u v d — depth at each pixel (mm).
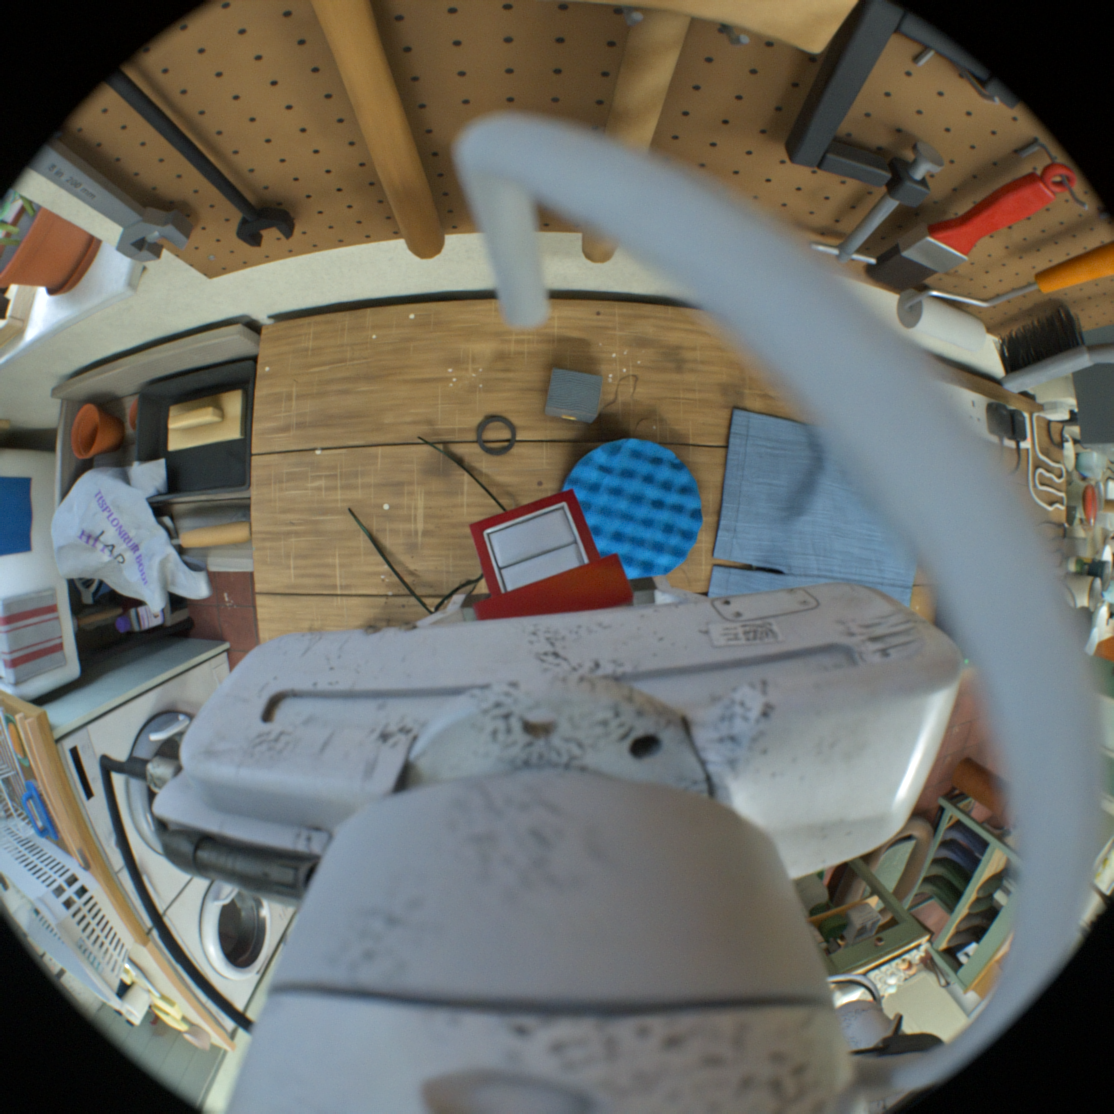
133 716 878
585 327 498
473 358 496
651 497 491
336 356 488
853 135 163
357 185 249
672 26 93
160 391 533
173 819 77
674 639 117
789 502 520
